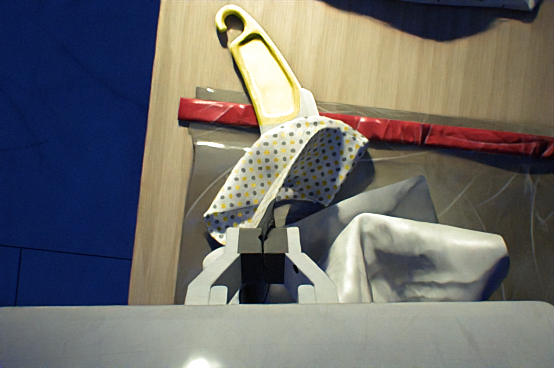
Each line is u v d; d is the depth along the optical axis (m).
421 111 0.348
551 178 0.348
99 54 1.085
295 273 0.148
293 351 0.107
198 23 0.344
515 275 0.351
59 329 0.111
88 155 1.087
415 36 0.348
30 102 1.083
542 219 0.350
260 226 0.182
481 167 0.348
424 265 0.282
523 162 0.350
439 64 0.348
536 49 0.350
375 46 0.347
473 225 0.350
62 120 1.085
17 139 1.084
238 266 0.152
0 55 1.080
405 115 0.348
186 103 0.343
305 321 0.115
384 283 0.318
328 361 0.105
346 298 0.258
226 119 0.342
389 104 0.348
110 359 0.104
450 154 0.349
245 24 0.338
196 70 0.345
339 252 0.290
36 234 1.087
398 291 0.314
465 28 0.348
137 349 0.107
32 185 1.086
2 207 1.085
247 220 0.343
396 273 0.310
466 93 0.349
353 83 0.347
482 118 0.349
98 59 1.085
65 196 1.088
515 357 0.108
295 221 0.347
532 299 0.352
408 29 0.347
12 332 0.110
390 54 0.347
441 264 0.270
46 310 0.117
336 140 0.327
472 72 0.349
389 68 0.347
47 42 1.082
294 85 0.336
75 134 1.086
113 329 0.111
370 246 0.316
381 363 0.105
